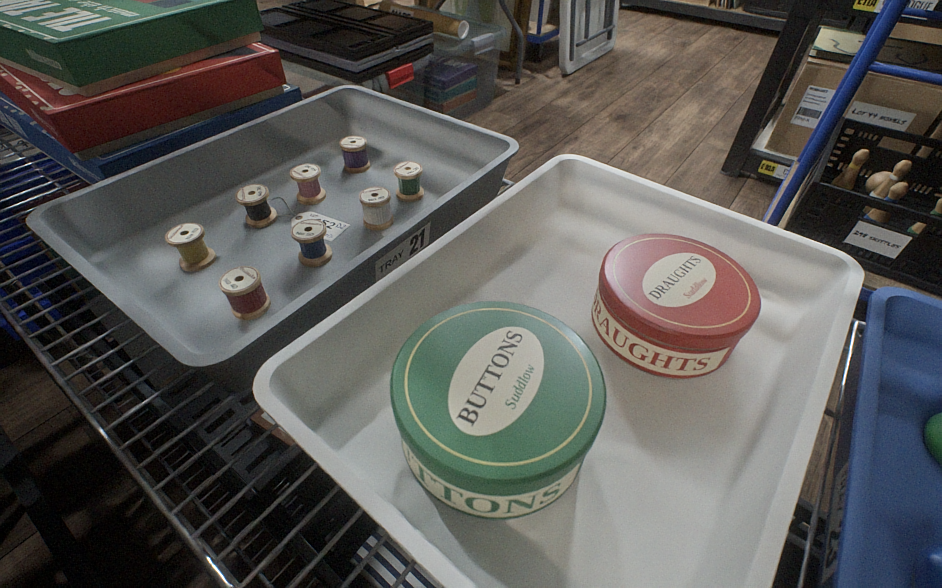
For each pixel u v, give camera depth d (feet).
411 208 1.638
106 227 1.424
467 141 1.721
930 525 0.898
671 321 1.036
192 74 1.627
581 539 0.872
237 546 2.180
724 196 5.323
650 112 6.933
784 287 1.303
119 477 2.925
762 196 5.334
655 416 1.060
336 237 1.515
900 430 1.043
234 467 2.412
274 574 2.552
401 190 1.658
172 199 1.549
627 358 1.145
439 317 1.014
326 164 1.848
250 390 2.746
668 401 1.089
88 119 1.461
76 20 1.506
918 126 4.583
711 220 1.351
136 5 1.644
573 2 7.321
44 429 3.152
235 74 1.735
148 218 1.509
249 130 1.683
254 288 1.208
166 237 1.335
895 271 3.475
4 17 1.519
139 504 2.810
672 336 1.023
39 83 1.550
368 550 1.774
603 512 0.908
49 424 3.179
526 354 0.944
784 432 0.881
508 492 0.782
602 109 6.990
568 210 1.624
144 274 1.377
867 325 1.029
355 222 1.575
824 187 3.451
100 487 2.879
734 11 9.855
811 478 2.978
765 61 8.610
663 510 0.912
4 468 2.442
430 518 0.896
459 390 0.881
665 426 1.042
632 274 1.146
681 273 1.151
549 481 0.788
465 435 0.815
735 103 7.214
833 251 1.206
